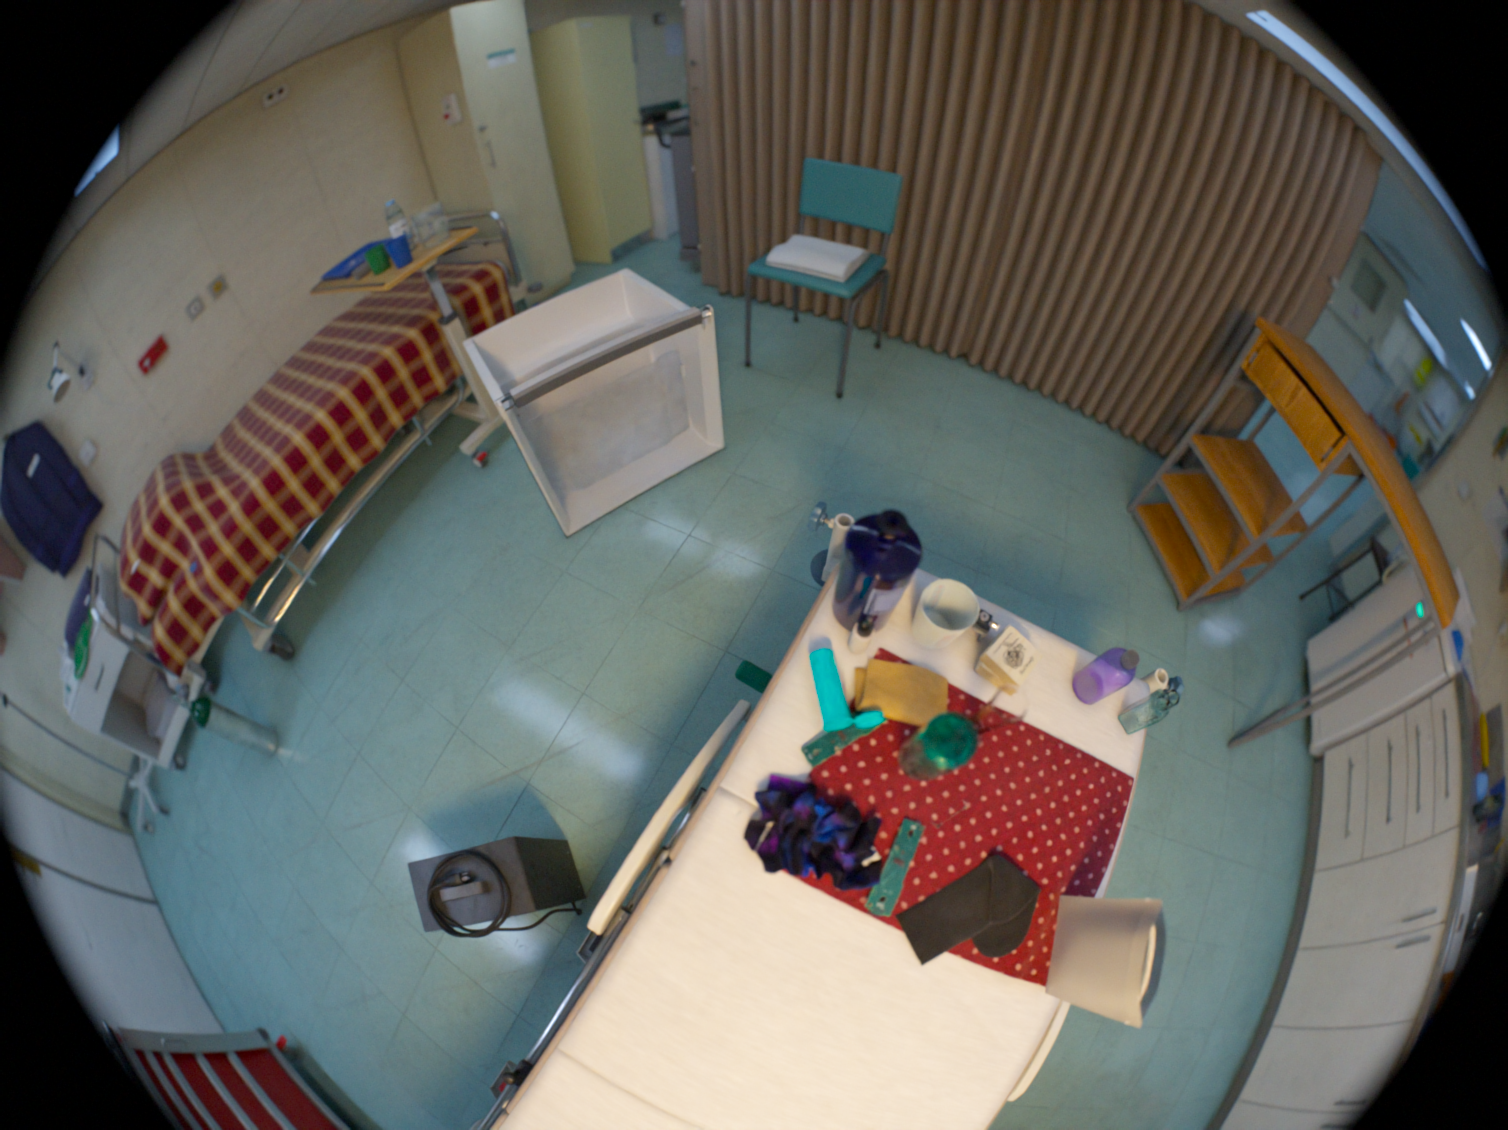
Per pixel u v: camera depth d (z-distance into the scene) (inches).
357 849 39.93
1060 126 37.31
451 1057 29.11
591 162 77.74
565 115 67.36
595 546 60.01
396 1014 30.52
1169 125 27.11
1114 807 22.85
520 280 64.62
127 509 31.35
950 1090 15.58
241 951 28.00
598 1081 16.09
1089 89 29.97
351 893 37.11
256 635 43.90
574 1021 17.88
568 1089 15.59
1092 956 15.25
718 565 58.53
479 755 46.84
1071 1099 25.89
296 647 52.26
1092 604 55.81
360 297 64.96
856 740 25.61
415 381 53.49
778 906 21.51
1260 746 44.20
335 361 48.38
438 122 49.19
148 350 25.15
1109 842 21.85
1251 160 22.26
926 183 55.90
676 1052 17.36
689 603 56.05
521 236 76.51
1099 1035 29.82
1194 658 51.49
